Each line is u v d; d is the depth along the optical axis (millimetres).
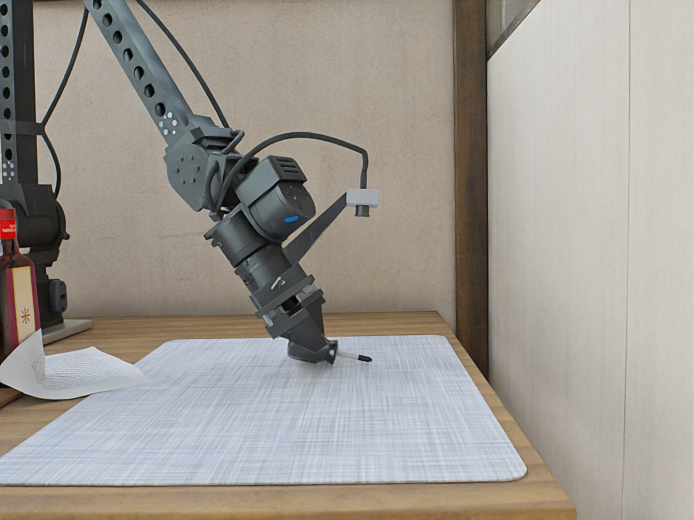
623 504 484
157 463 418
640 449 453
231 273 1026
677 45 386
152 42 995
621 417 487
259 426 486
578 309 583
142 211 1020
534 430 745
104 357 733
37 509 358
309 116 1001
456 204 998
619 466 492
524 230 774
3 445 459
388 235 1015
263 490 380
